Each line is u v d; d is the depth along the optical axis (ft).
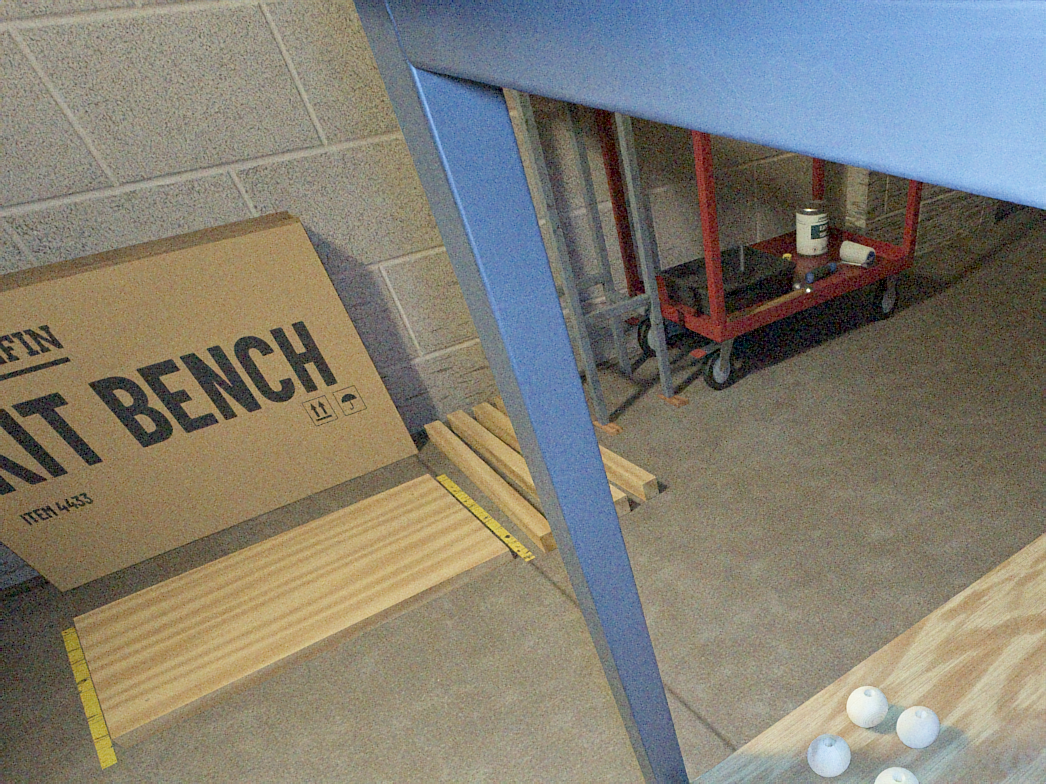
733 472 5.230
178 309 4.138
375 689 3.921
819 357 6.441
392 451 5.445
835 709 2.404
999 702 2.396
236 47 3.903
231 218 4.308
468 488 5.229
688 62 0.488
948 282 7.507
